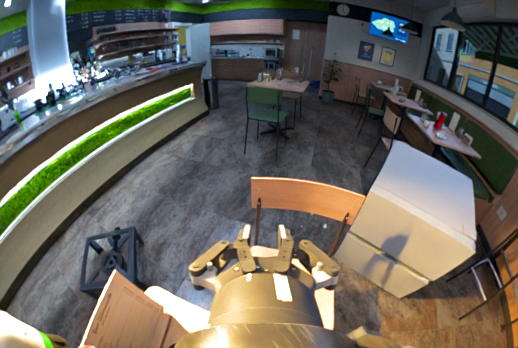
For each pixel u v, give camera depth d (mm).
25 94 1351
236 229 1411
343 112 3831
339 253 1160
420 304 837
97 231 1216
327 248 1289
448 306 751
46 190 1011
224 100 4115
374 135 2969
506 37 838
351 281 1066
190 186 1778
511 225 749
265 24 4948
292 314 77
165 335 279
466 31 1738
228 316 78
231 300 89
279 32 4995
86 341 110
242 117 3258
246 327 57
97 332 136
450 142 1237
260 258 165
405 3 2423
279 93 1740
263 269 148
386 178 803
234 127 2904
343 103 4449
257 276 105
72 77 1984
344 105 4303
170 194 1674
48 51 1343
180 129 2690
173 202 1592
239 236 214
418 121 1579
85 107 1204
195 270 140
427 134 1318
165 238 1284
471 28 1514
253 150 2359
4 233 519
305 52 5415
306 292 101
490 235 1011
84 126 1308
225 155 2246
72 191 1253
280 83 2299
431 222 584
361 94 3613
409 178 789
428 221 591
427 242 619
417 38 2889
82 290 664
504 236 807
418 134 2453
